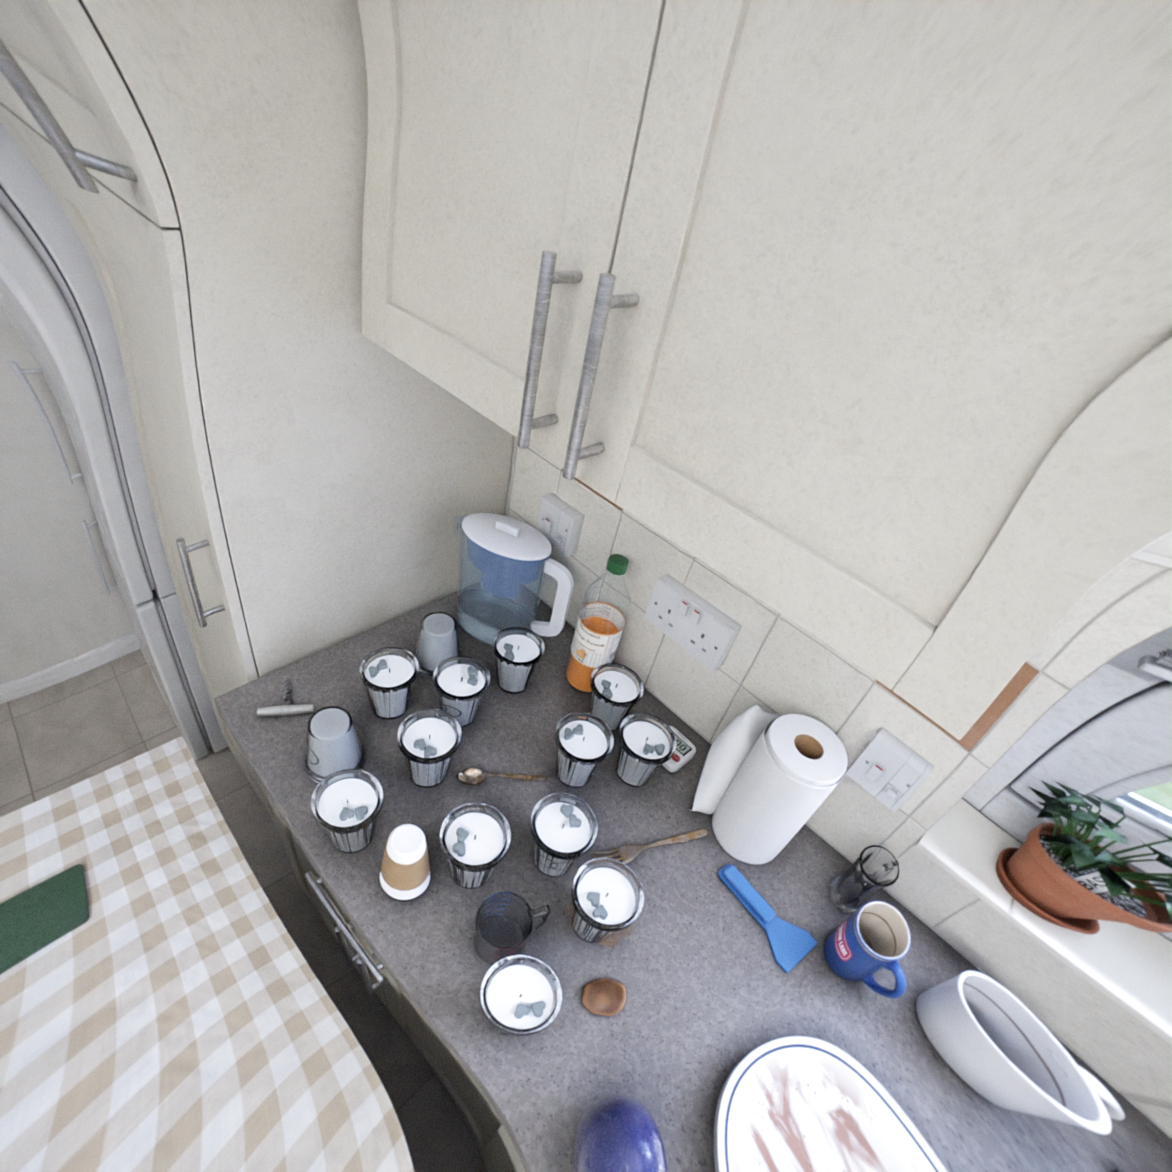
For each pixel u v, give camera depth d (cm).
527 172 50.2
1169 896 63.2
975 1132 68.0
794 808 78.1
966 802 84.7
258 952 84.7
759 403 43.2
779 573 46.1
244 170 58.5
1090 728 69.8
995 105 28.3
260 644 99.4
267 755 89.6
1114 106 26.8
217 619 108.1
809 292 37.6
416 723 88.5
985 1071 67.2
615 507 101.3
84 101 58.2
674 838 89.2
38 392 144.9
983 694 37.4
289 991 81.4
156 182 54.7
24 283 90.8
